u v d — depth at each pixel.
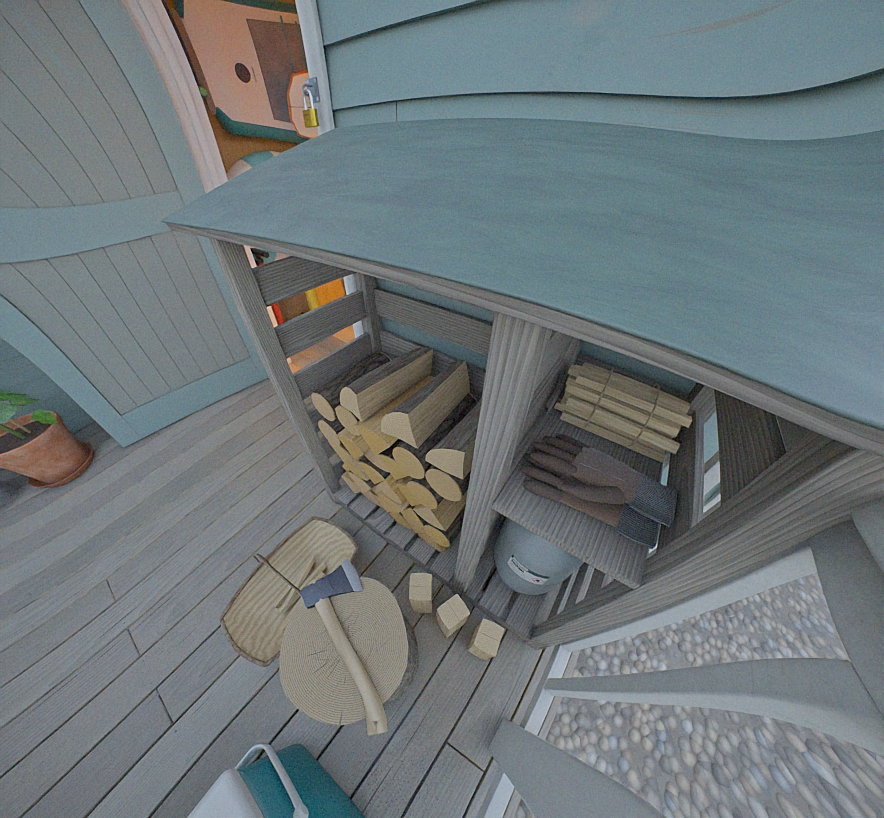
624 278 0.164
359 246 0.230
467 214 0.234
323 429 0.847
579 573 0.723
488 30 0.368
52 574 0.856
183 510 1.089
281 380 0.706
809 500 0.172
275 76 1.299
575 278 0.170
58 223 0.803
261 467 1.263
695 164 0.252
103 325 1.028
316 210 0.294
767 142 0.272
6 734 0.610
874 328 0.120
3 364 1.064
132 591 0.849
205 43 1.058
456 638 0.834
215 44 1.079
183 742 0.602
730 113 0.292
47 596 0.807
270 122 1.394
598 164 0.267
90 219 0.849
